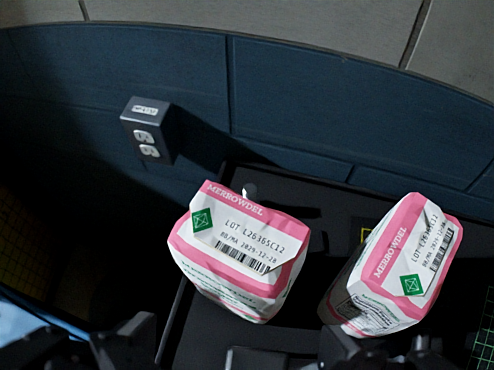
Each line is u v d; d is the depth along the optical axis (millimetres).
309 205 538
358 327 344
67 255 1372
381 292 265
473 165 437
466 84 328
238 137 554
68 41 444
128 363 77
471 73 312
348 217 527
